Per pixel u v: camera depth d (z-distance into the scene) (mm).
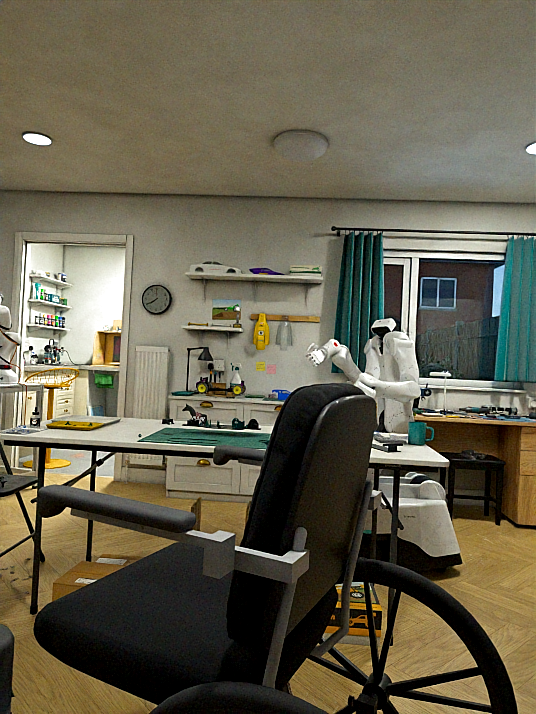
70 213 4473
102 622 986
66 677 1723
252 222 4354
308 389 905
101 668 942
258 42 2238
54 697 1621
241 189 4192
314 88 2592
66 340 6728
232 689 763
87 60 2440
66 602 1047
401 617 2246
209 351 4362
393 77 2459
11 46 2356
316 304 4302
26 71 2563
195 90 2667
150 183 4152
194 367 4369
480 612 2328
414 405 4088
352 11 2012
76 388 6108
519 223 4193
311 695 1691
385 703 1210
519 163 3400
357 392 1057
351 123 2949
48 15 2125
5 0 2046
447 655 1966
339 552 1123
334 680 1777
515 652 2010
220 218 4375
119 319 6681
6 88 2741
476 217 4219
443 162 3444
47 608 1038
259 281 4341
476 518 3800
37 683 1685
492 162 3405
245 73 2486
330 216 4307
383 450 2089
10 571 2518
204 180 4020
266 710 731
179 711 797
